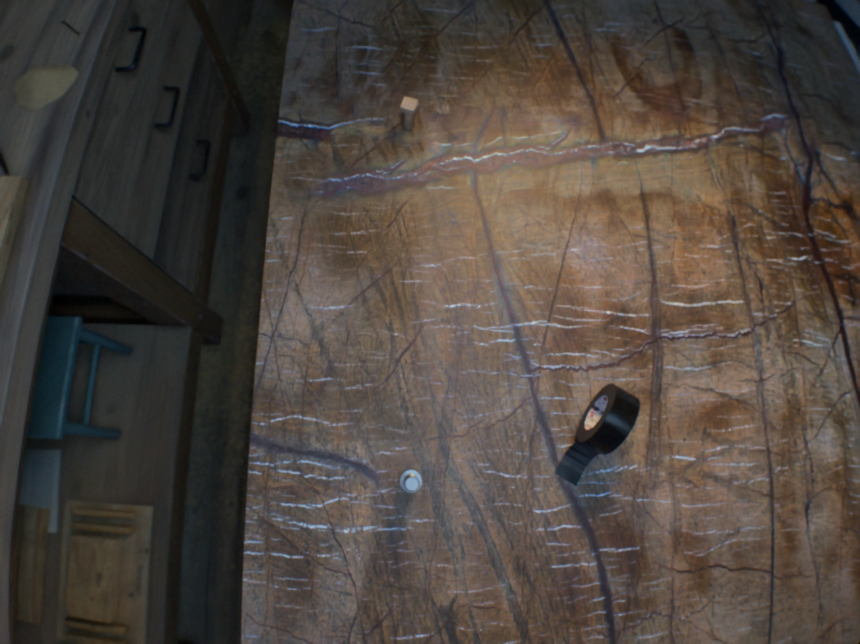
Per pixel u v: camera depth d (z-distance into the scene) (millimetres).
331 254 759
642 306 749
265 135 1724
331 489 661
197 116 1269
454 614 620
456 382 707
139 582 1075
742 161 834
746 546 649
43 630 1037
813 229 801
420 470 672
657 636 614
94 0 758
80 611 1015
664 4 943
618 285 757
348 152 811
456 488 666
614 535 653
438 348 721
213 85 1367
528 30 902
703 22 933
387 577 631
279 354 712
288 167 800
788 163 839
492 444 684
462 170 807
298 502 655
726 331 741
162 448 1178
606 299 750
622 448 687
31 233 630
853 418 706
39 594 1054
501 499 664
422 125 831
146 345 1249
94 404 1201
